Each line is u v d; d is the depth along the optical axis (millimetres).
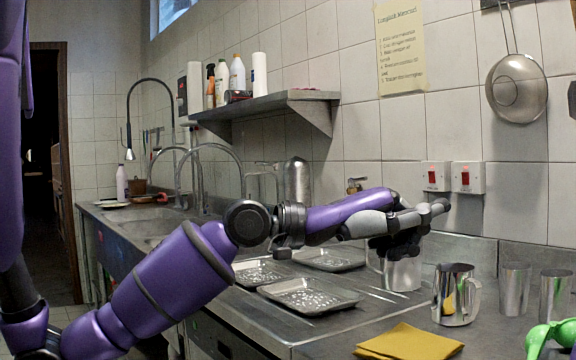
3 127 179
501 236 1159
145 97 3987
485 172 1189
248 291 1202
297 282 1220
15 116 190
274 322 961
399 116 1455
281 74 2039
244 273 1383
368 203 826
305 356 793
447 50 1267
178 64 3193
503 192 1148
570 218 982
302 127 1928
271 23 2083
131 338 772
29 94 631
